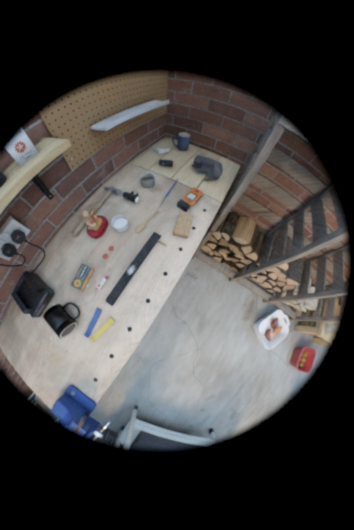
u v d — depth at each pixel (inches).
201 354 44.46
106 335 16.31
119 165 25.27
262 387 38.16
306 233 29.38
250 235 36.19
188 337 46.58
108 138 18.00
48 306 17.25
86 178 20.52
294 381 36.91
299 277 31.97
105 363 15.10
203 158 23.82
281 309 45.20
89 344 15.84
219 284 52.83
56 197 17.60
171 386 40.62
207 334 46.81
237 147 24.54
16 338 15.21
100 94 11.23
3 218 11.62
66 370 14.41
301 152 16.07
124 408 37.15
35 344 15.25
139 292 18.16
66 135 12.31
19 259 16.42
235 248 38.99
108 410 36.46
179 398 38.89
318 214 18.49
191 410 36.91
